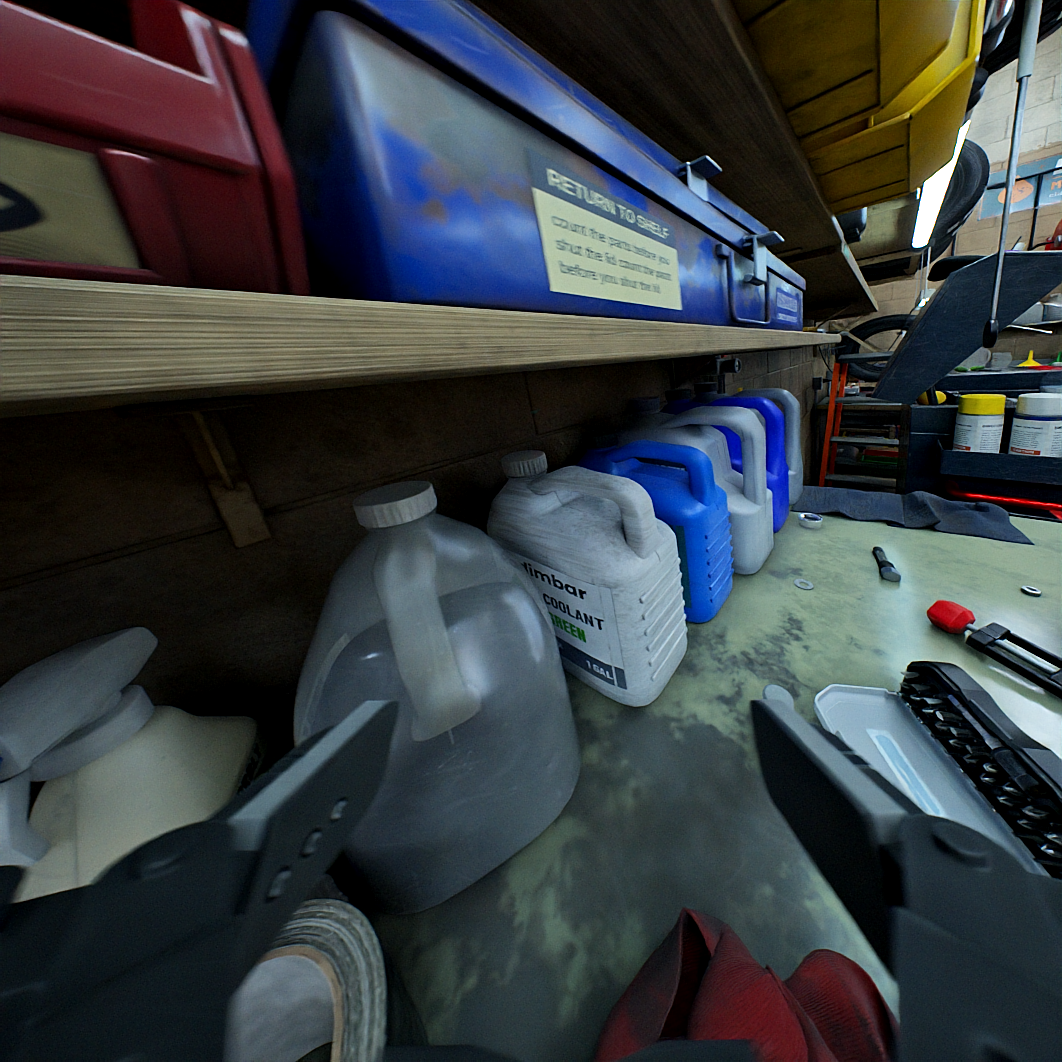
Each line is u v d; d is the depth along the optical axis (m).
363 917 0.151
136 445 0.226
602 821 0.226
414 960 0.179
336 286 0.086
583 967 0.172
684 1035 0.137
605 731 0.282
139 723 0.169
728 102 0.223
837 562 0.472
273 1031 0.148
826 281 0.820
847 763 0.061
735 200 0.367
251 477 0.268
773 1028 0.130
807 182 0.341
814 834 0.061
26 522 0.199
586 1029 0.156
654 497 0.375
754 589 0.434
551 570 0.300
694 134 0.252
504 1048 0.153
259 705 0.280
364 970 0.137
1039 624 0.345
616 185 0.119
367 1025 0.125
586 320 0.102
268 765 0.222
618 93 0.207
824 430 2.180
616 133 0.115
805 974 0.155
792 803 0.067
